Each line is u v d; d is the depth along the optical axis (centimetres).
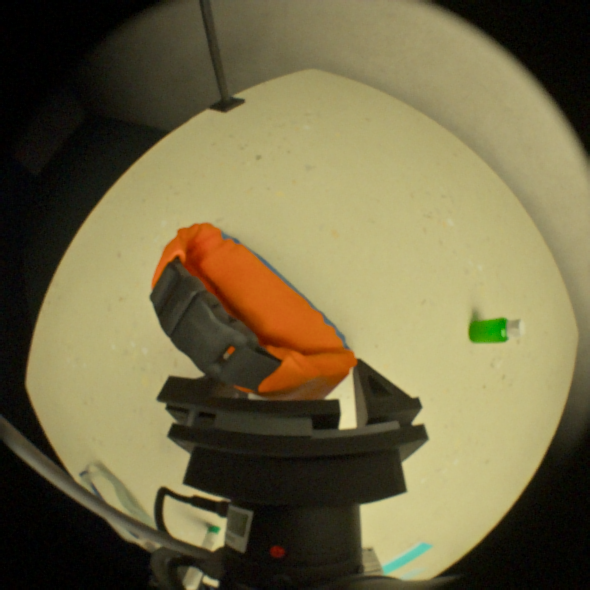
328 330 12.0
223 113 29.3
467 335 21.2
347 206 24.4
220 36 30.4
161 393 7.8
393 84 32.4
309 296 22.0
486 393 19.4
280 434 6.5
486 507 12.7
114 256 22.7
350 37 22.4
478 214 25.5
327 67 37.2
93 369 19.3
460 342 21.1
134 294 21.7
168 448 17.9
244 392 11.9
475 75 12.8
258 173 25.3
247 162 25.8
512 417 18.0
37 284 99.2
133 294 21.7
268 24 23.6
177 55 41.8
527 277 23.5
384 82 33.4
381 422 8.9
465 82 17.1
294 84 32.5
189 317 7.0
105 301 21.4
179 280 7.5
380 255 23.1
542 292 23.0
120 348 20.2
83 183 123.4
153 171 26.0
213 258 11.5
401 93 33.8
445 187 26.2
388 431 5.8
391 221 24.1
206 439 6.0
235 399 7.7
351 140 27.4
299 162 25.8
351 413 19.5
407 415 8.7
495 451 16.8
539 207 25.5
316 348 10.9
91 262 22.6
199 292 7.1
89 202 116.2
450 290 22.4
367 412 8.9
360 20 14.8
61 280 21.9
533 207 27.7
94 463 15.3
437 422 19.0
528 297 22.6
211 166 25.7
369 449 5.3
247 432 6.6
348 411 19.5
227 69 50.4
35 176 162.7
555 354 20.0
